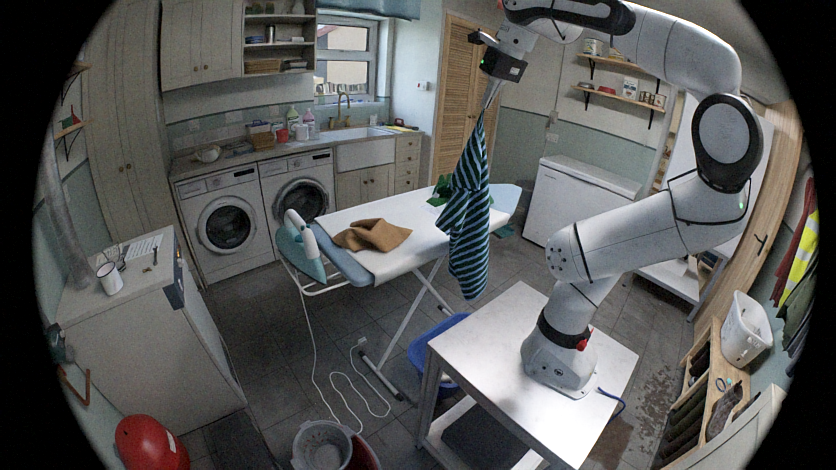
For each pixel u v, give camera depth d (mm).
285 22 1759
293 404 1197
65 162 581
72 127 470
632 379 1382
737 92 188
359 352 1509
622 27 268
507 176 3372
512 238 2816
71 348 399
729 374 829
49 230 431
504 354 674
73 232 481
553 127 2730
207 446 876
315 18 1721
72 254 476
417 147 2698
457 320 1536
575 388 564
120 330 579
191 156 1707
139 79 952
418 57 2387
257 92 1954
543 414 526
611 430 1111
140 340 648
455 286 2119
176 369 784
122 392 599
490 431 956
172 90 1393
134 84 940
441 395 1277
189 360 821
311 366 1412
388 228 903
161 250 799
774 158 900
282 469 832
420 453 1066
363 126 2704
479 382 601
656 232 339
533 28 418
